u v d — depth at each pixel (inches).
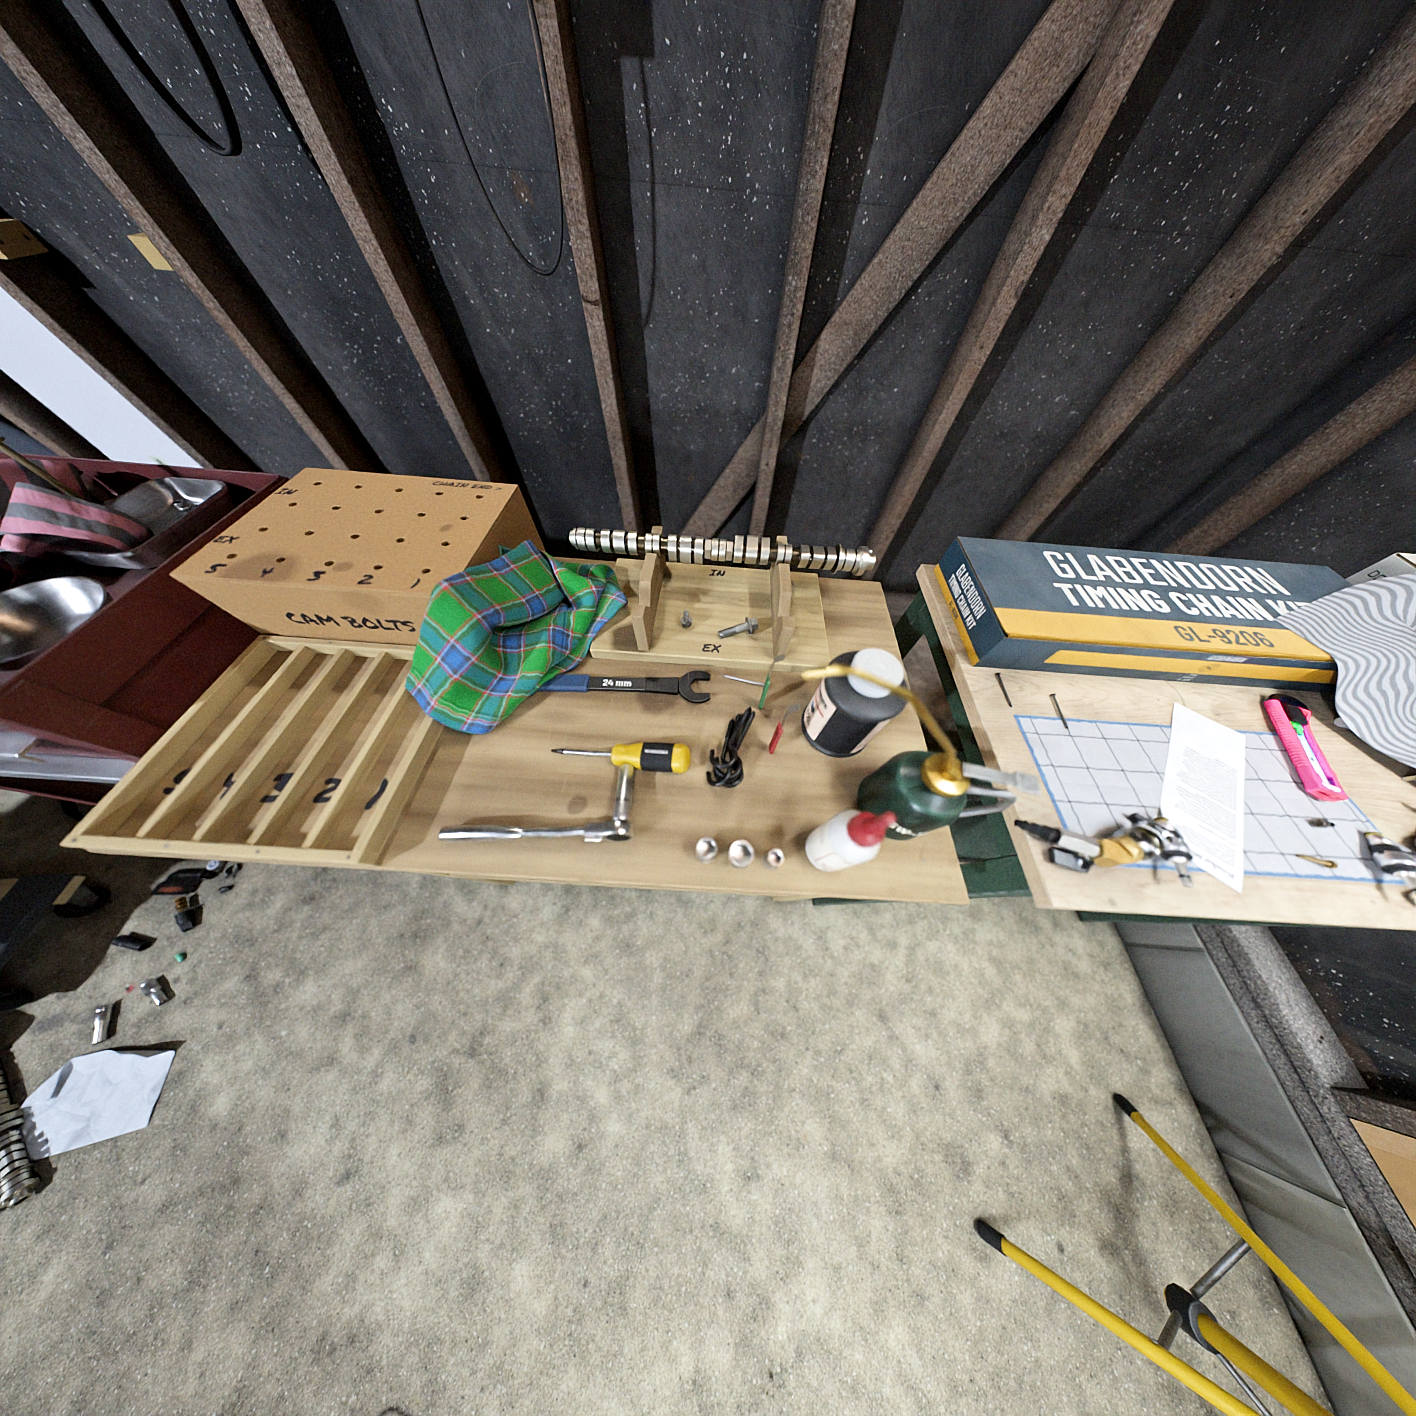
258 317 29.99
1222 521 34.27
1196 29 19.08
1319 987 28.95
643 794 15.33
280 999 33.74
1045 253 25.56
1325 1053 27.44
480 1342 25.03
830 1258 27.69
